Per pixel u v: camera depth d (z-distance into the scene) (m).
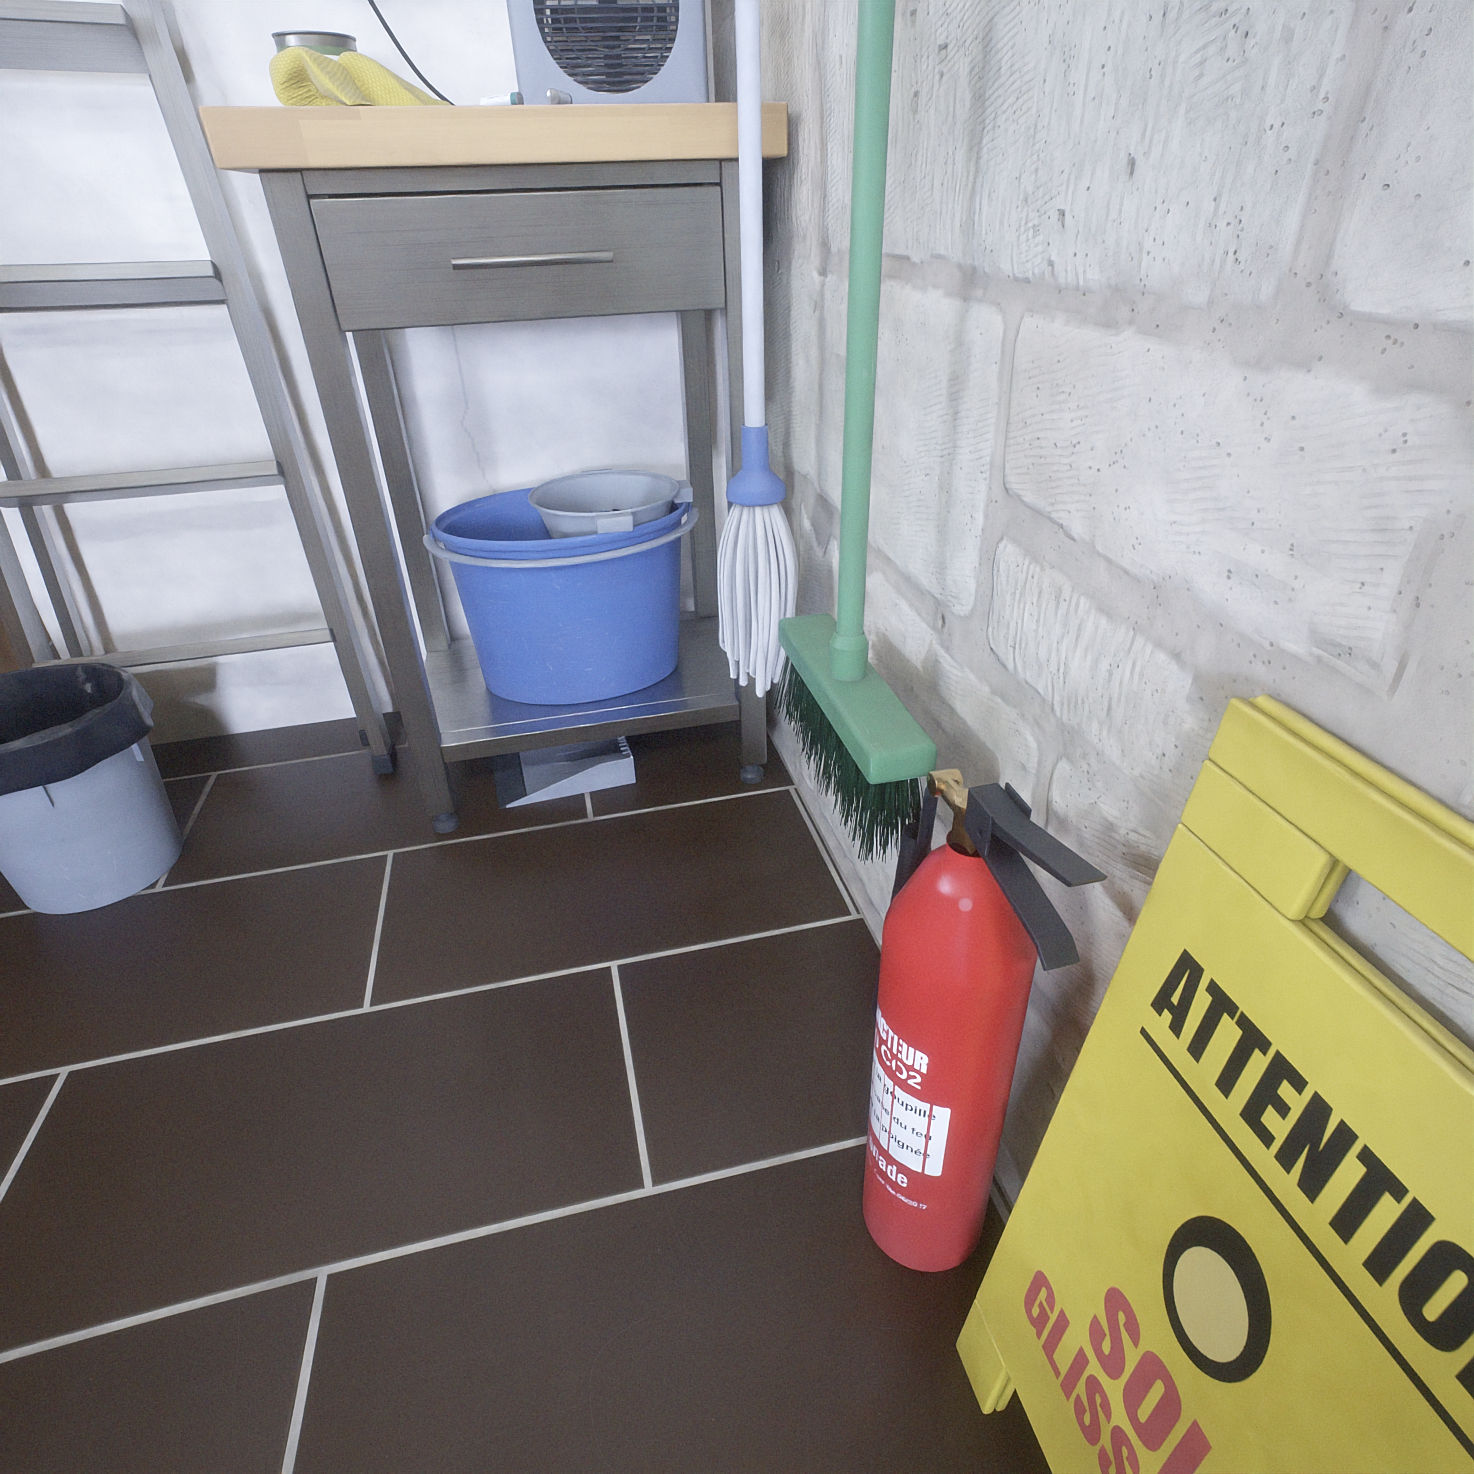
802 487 1.178
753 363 0.957
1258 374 0.414
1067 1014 0.685
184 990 1.076
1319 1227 0.389
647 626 1.332
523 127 0.896
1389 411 0.353
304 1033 1.014
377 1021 1.026
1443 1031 0.350
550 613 1.260
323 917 1.180
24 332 1.244
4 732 1.222
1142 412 0.491
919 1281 0.764
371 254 0.935
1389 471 0.356
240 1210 0.838
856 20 0.780
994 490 0.679
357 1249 0.803
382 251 0.936
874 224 0.601
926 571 0.816
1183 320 0.454
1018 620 0.662
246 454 1.383
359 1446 0.678
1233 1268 0.436
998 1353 0.654
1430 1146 0.341
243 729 1.604
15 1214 0.846
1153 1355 0.493
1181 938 0.464
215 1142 0.900
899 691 0.926
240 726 1.600
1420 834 0.341
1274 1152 0.410
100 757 1.124
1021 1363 0.623
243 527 1.435
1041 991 0.721
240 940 1.147
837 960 1.087
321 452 1.406
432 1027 1.017
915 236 0.733
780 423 1.212
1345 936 0.411
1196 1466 0.465
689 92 1.122
